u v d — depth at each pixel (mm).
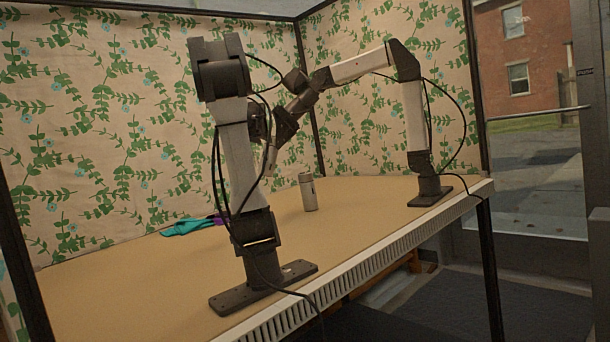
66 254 1087
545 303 1886
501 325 1259
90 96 1126
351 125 1602
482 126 1156
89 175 1123
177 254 932
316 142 1761
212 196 1420
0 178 354
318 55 1667
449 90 1243
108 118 1158
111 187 1161
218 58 629
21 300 363
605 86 1683
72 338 575
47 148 1060
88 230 1123
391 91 1414
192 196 1352
